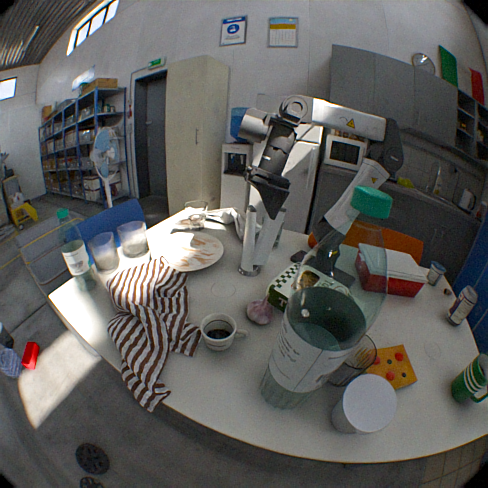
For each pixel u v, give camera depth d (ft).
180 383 0.909
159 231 2.374
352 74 3.833
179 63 4.980
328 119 1.149
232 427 0.719
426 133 3.610
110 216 2.491
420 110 3.375
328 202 5.240
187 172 6.905
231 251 2.084
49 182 12.262
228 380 0.955
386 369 0.873
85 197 9.933
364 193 0.368
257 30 4.707
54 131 9.270
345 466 1.442
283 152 1.334
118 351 1.009
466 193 3.421
